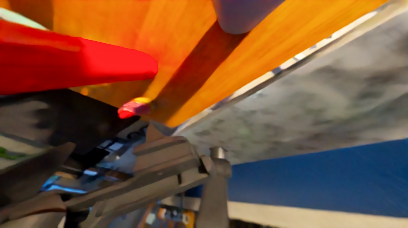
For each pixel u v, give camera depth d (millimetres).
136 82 211
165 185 52
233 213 800
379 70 151
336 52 145
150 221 3688
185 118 266
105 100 270
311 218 557
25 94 421
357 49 140
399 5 126
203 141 380
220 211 177
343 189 587
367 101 184
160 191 50
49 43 67
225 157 344
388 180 526
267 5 65
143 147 55
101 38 162
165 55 164
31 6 148
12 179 70
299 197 669
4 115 355
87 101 511
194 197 1194
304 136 273
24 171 76
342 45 139
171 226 2415
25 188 73
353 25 534
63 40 74
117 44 165
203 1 116
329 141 270
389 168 550
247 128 289
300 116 231
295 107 217
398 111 187
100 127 451
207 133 340
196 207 1040
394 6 131
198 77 181
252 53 142
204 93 202
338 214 516
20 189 71
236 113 257
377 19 133
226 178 267
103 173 4184
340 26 111
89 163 1314
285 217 617
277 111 232
